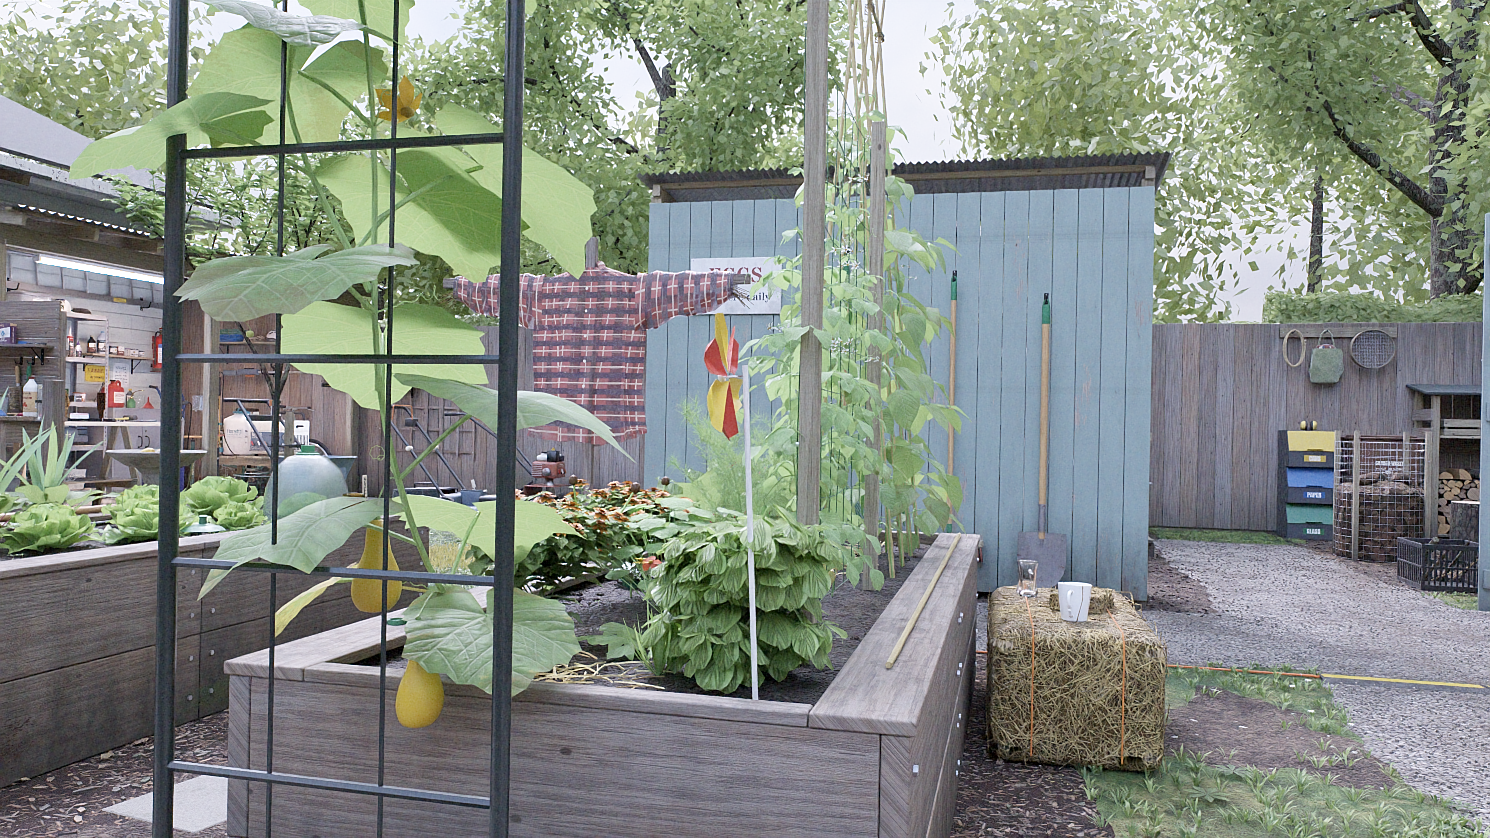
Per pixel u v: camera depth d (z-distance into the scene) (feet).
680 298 13.625
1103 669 8.786
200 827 7.265
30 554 9.711
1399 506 23.681
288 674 5.037
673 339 18.960
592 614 7.226
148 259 28.254
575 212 4.633
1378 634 15.171
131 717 9.091
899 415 8.595
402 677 4.608
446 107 4.181
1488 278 17.137
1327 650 14.014
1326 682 12.179
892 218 11.649
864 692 4.767
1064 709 8.850
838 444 7.030
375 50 4.381
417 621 4.602
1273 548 26.388
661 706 4.574
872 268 8.462
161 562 4.131
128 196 16.192
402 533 13.052
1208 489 30.535
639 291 13.755
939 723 6.099
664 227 19.014
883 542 11.717
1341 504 24.588
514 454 3.793
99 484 29.063
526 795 4.743
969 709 10.366
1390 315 34.282
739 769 4.500
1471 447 28.778
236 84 4.186
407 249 3.938
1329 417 29.765
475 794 4.805
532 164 4.407
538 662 4.540
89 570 8.642
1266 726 10.321
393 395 5.245
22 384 23.145
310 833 5.017
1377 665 13.158
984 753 9.292
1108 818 7.642
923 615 6.746
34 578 8.158
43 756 8.270
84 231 25.739
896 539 12.052
